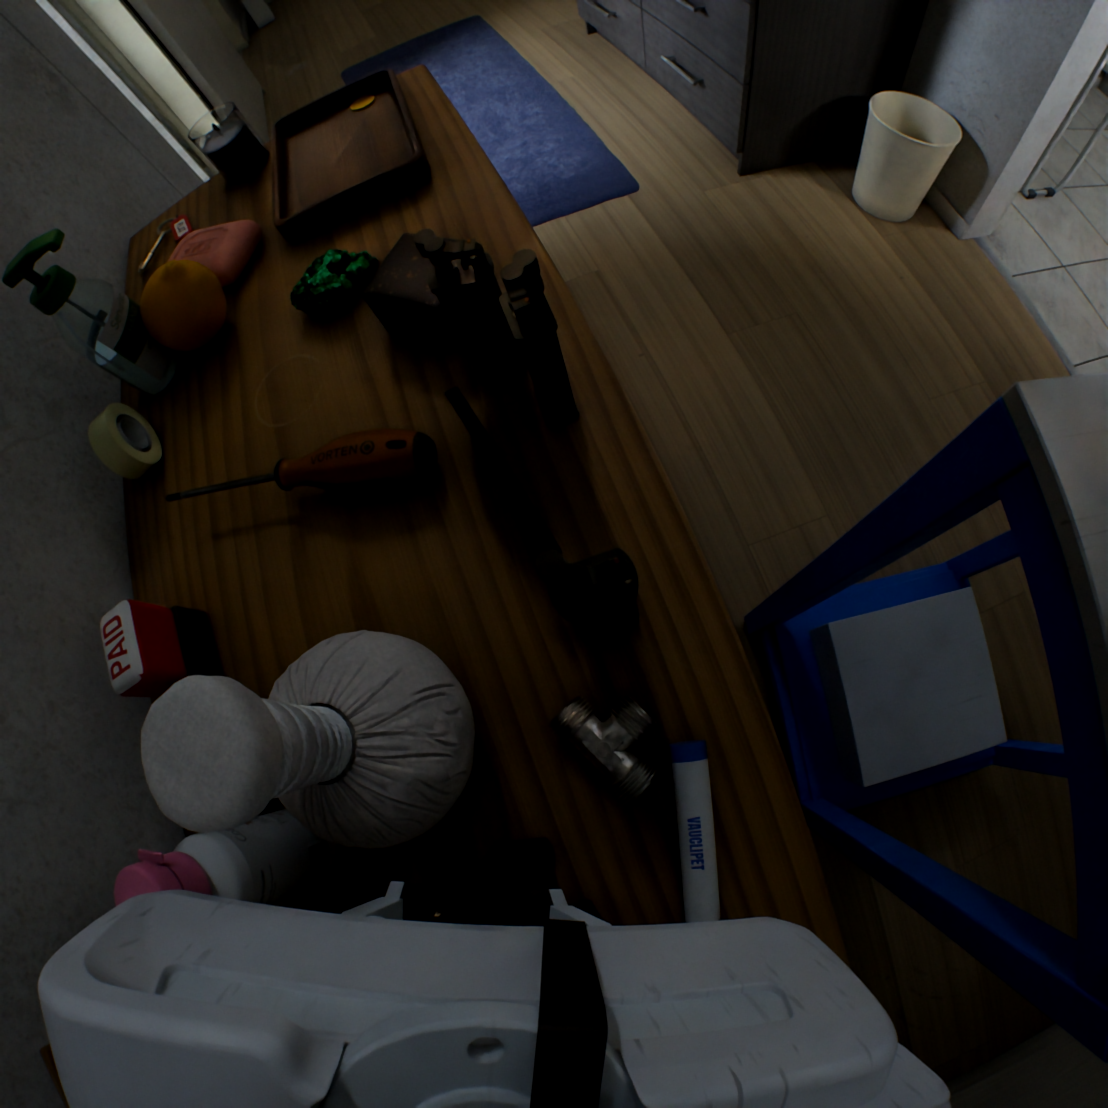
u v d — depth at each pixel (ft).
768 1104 0.251
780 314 3.530
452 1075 0.258
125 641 0.786
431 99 1.102
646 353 3.699
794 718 2.848
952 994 2.796
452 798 0.739
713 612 0.834
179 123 3.681
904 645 2.428
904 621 2.439
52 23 0.850
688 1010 0.348
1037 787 2.844
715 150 3.784
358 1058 0.253
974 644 2.346
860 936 3.007
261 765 0.411
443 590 0.924
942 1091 0.254
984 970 2.765
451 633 0.913
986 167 2.553
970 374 3.192
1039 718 2.892
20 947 0.562
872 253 3.422
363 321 1.027
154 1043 0.214
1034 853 2.793
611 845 0.827
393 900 0.548
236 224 1.056
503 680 0.888
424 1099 0.255
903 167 2.792
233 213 1.190
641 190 3.870
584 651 0.867
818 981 0.363
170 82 3.173
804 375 3.455
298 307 1.002
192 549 1.051
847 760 2.589
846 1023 0.302
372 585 0.951
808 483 3.386
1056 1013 0.696
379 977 0.357
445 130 1.070
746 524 3.445
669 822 0.814
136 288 1.242
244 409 1.066
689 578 0.846
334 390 1.019
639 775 0.771
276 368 1.061
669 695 0.834
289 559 0.994
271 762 0.424
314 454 0.898
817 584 1.900
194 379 1.117
